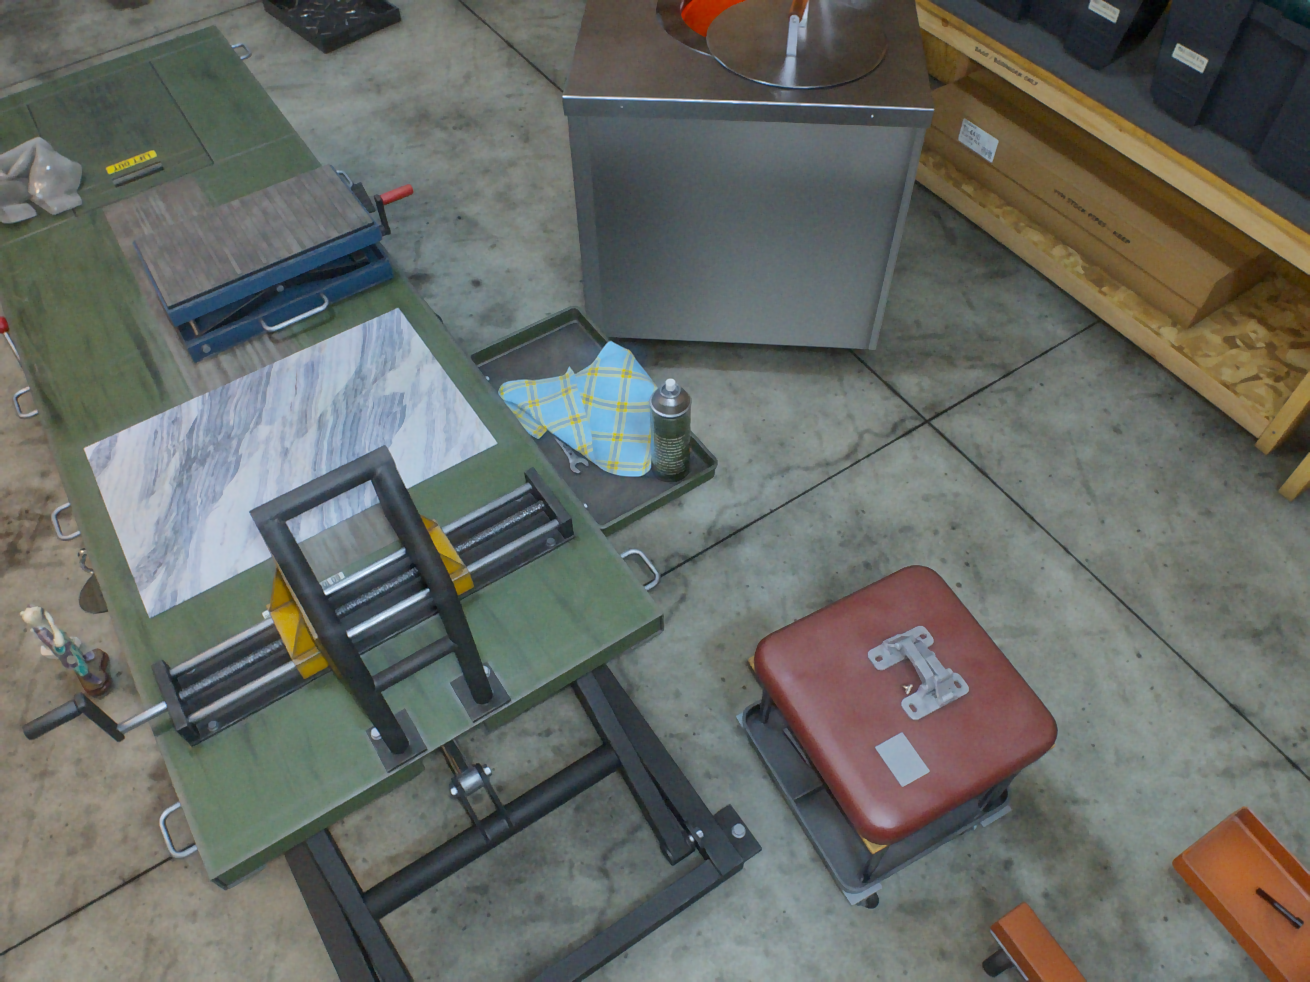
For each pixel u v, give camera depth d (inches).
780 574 83.05
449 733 52.36
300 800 50.28
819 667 60.22
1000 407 93.58
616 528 61.83
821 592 81.94
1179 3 78.52
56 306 72.95
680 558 84.18
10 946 66.08
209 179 81.84
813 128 73.98
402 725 52.41
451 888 68.32
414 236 110.10
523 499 61.17
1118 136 87.31
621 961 65.31
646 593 57.26
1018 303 102.00
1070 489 87.72
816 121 73.19
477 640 55.63
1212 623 79.42
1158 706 75.26
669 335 93.18
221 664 54.75
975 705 58.54
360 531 60.17
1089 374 95.93
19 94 90.96
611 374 67.96
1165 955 64.60
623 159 77.64
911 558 83.74
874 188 77.90
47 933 66.61
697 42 77.34
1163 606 80.47
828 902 67.31
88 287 74.12
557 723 75.52
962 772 56.10
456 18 138.84
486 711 52.82
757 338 92.55
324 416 65.63
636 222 82.63
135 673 54.70
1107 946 65.07
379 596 56.10
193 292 65.64
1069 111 90.54
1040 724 57.75
